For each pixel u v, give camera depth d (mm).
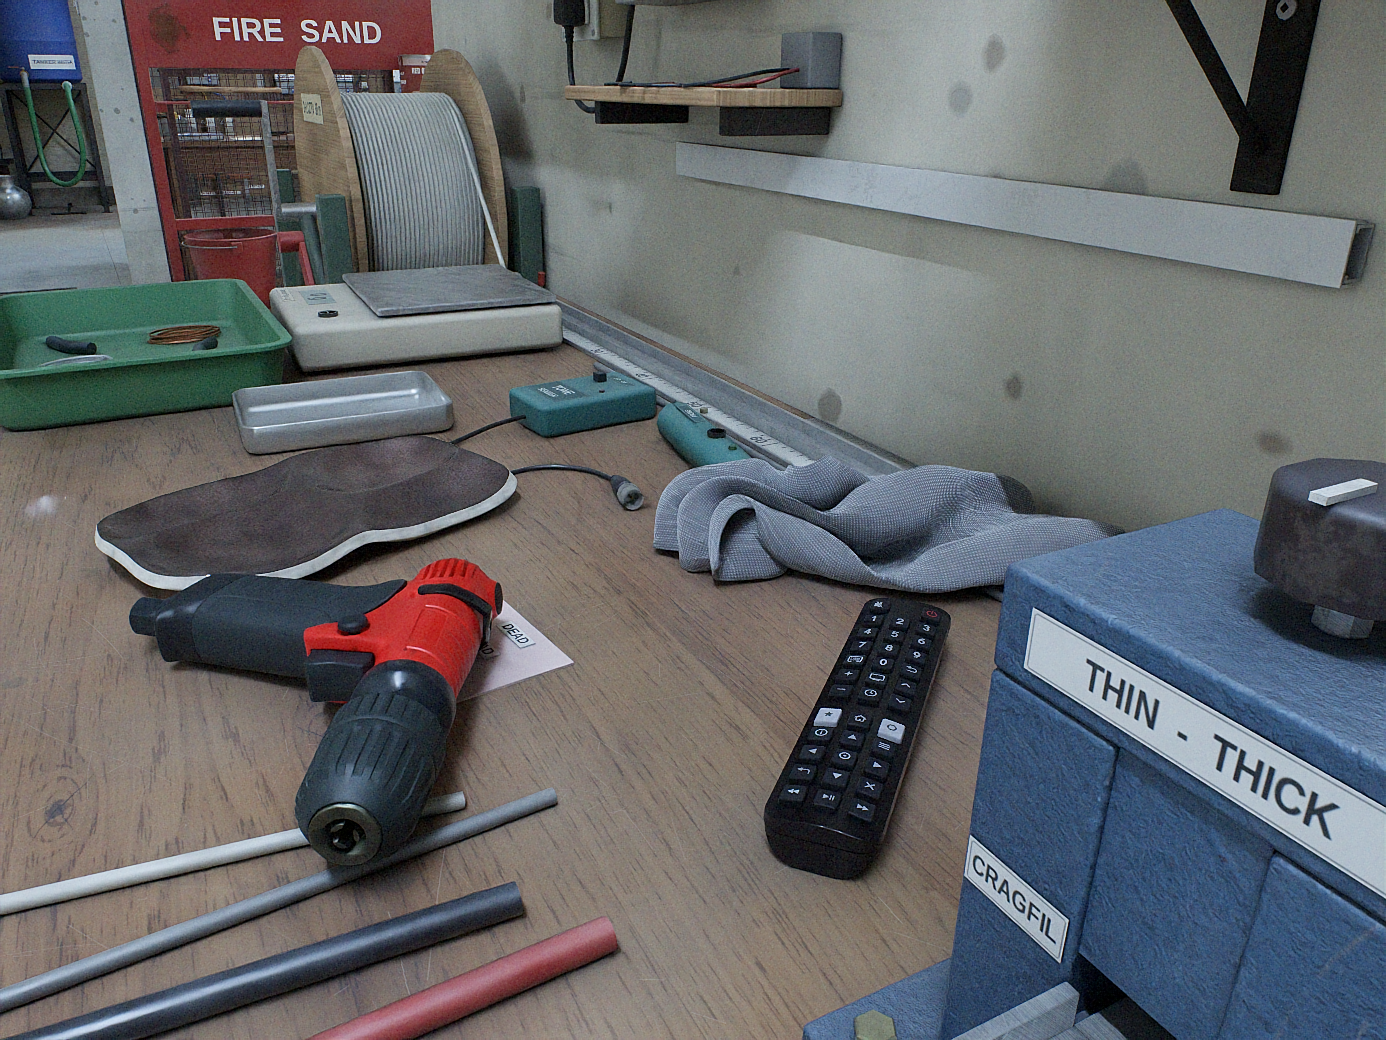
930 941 323
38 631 498
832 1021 280
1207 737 177
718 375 943
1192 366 545
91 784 391
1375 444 469
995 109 635
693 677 465
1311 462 189
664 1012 298
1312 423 493
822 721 398
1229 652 181
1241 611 195
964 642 497
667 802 385
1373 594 170
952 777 400
